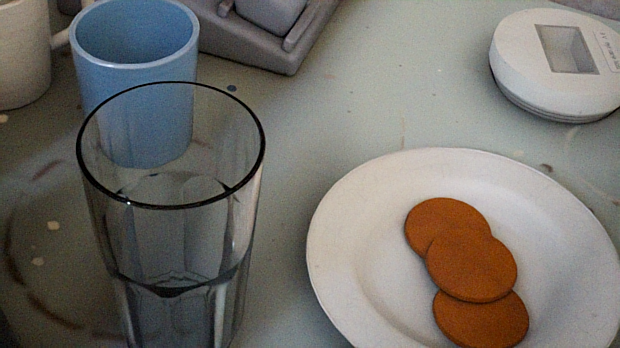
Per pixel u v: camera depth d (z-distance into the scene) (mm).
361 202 470
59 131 539
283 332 414
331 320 398
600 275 422
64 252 454
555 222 457
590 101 528
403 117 559
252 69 601
